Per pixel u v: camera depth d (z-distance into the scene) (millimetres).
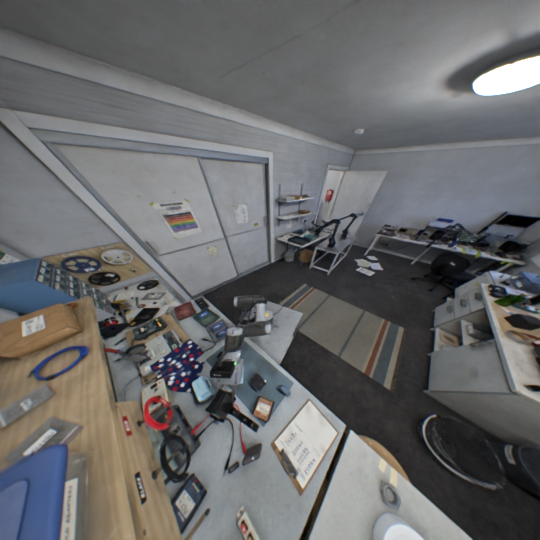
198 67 731
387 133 1714
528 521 783
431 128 1514
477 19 485
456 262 1959
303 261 3087
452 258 2000
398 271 2886
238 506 428
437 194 2487
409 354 1519
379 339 1651
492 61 653
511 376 802
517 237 2244
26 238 881
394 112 1172
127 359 633
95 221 1034
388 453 648
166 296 1305
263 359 770
